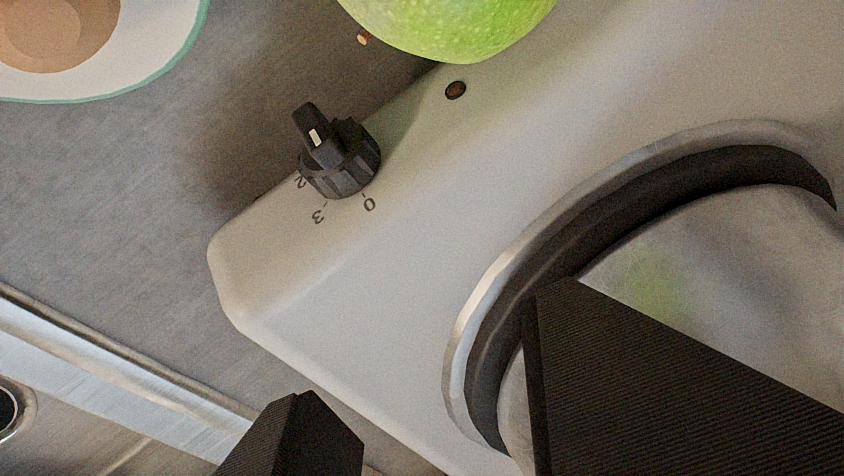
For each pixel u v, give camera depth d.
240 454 0.076
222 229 0.293
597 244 0.295
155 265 0.318
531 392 0.063
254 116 0.293
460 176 0.265
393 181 0.266
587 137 0.276
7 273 0.294
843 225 0.299
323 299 0.276
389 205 0.265
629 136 0.285
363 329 0.295
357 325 0.292
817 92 0.311
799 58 0.294
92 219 0.294
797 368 0.252
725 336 0.257
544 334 0.066
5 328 0.305
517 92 0.261
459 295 0.304
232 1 0.263
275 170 0.312
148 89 0.271
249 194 0.314
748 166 0.301
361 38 0.244
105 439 0.595
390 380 0.321
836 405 0.251
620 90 0.268
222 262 0.283
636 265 0.280
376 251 0.271
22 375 0.324
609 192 0.292
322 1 0.275
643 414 0.054
